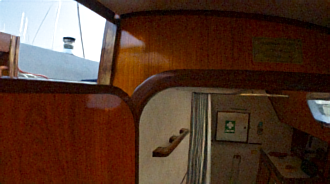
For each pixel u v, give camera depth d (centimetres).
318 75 30.6
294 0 25.3
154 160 63.5
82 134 28.0
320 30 29.9
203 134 135.4
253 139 207.8
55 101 23.0
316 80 30.8
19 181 17.2
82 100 27.8
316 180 103.4
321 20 27.6
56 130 23.2
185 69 41.9
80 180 27.2
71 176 25.4
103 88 32.2
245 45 37.3
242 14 36.7
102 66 49.3
